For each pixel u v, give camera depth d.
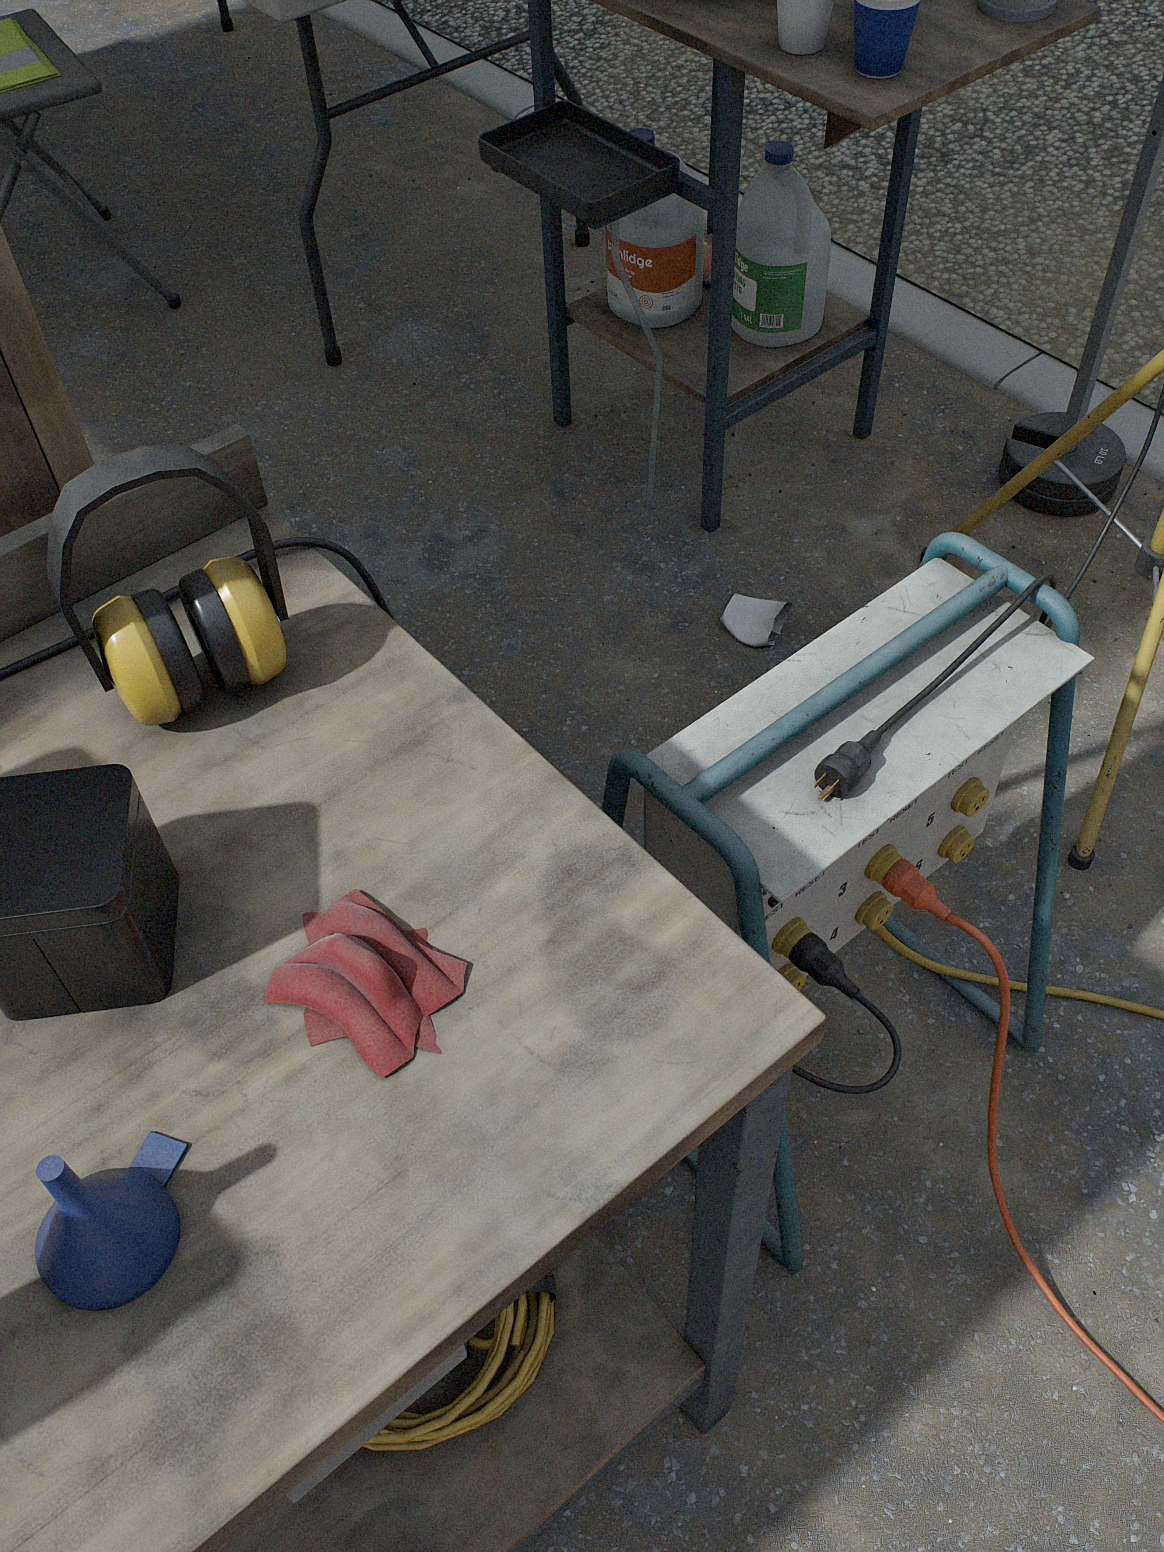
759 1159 0.914
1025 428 2.372
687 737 1.218
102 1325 0.690
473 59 2.480
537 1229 0.713
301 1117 0.757
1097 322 2.139
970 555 1.313
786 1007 0.790
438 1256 0.706
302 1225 0.719
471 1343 1.256
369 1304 0.692
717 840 1.106
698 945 0.819
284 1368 0.674
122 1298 0.690
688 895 0.842
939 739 1.206
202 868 0.867
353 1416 0.661
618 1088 0.762
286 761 0.920
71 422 1.177
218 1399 0.666
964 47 1.691
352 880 0.857
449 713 0.943
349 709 0.948
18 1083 0.776
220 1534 0.636
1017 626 1.290
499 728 0.933
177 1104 0.765
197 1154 0.746
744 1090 0.764
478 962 0.816
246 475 1.058
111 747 0.934
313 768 0.916
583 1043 0.780
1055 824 1.433
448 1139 0.746
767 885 1.114
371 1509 1.192
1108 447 2.326
